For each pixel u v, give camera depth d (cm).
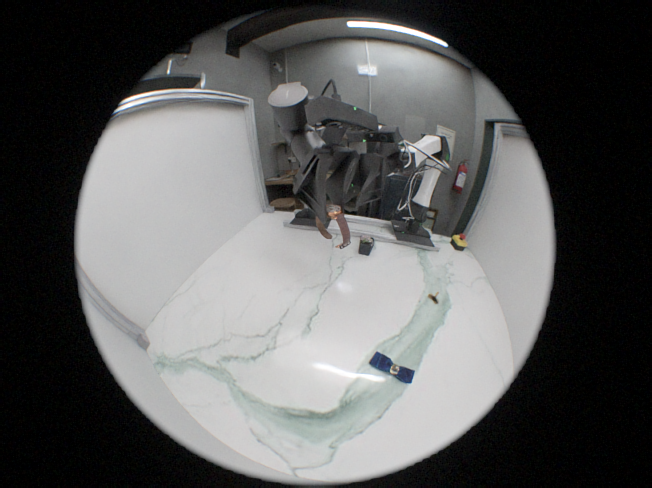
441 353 19.1
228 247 57.6
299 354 25.0
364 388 17.9
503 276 21.9
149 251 25.7
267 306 35.0
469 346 16.7
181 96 14.7
